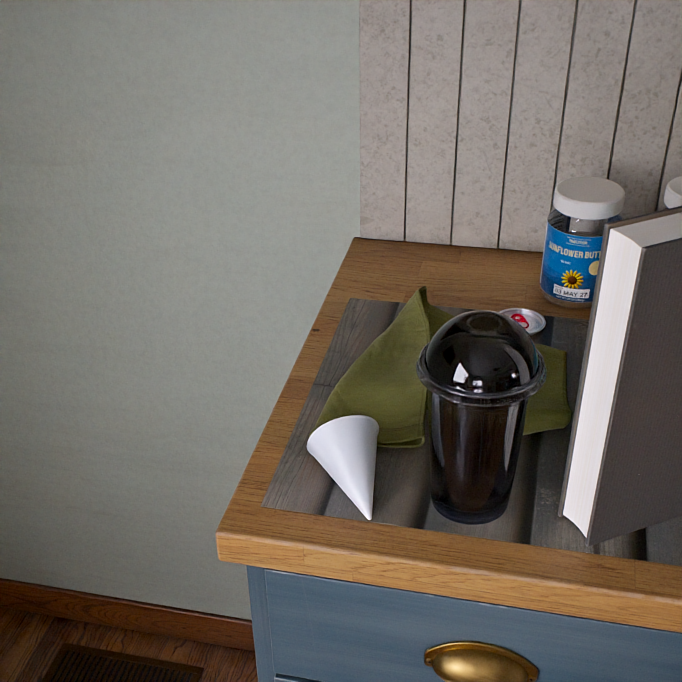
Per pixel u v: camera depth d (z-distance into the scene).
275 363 1.521
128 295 1.512
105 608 1.984
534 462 0.951
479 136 1.219
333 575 0.887
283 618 0.978
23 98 1.353
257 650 1.053
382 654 0.974
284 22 1.203
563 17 1.113
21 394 1.696
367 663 0.988
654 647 0.876
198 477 1.712
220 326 1.504
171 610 1.937
